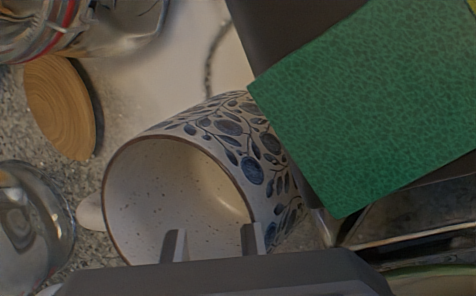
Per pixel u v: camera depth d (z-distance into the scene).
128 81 0.389
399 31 0.198
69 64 0.384
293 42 0.235
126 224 0.326
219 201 0.389
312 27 0.230
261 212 0.289
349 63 0.207
